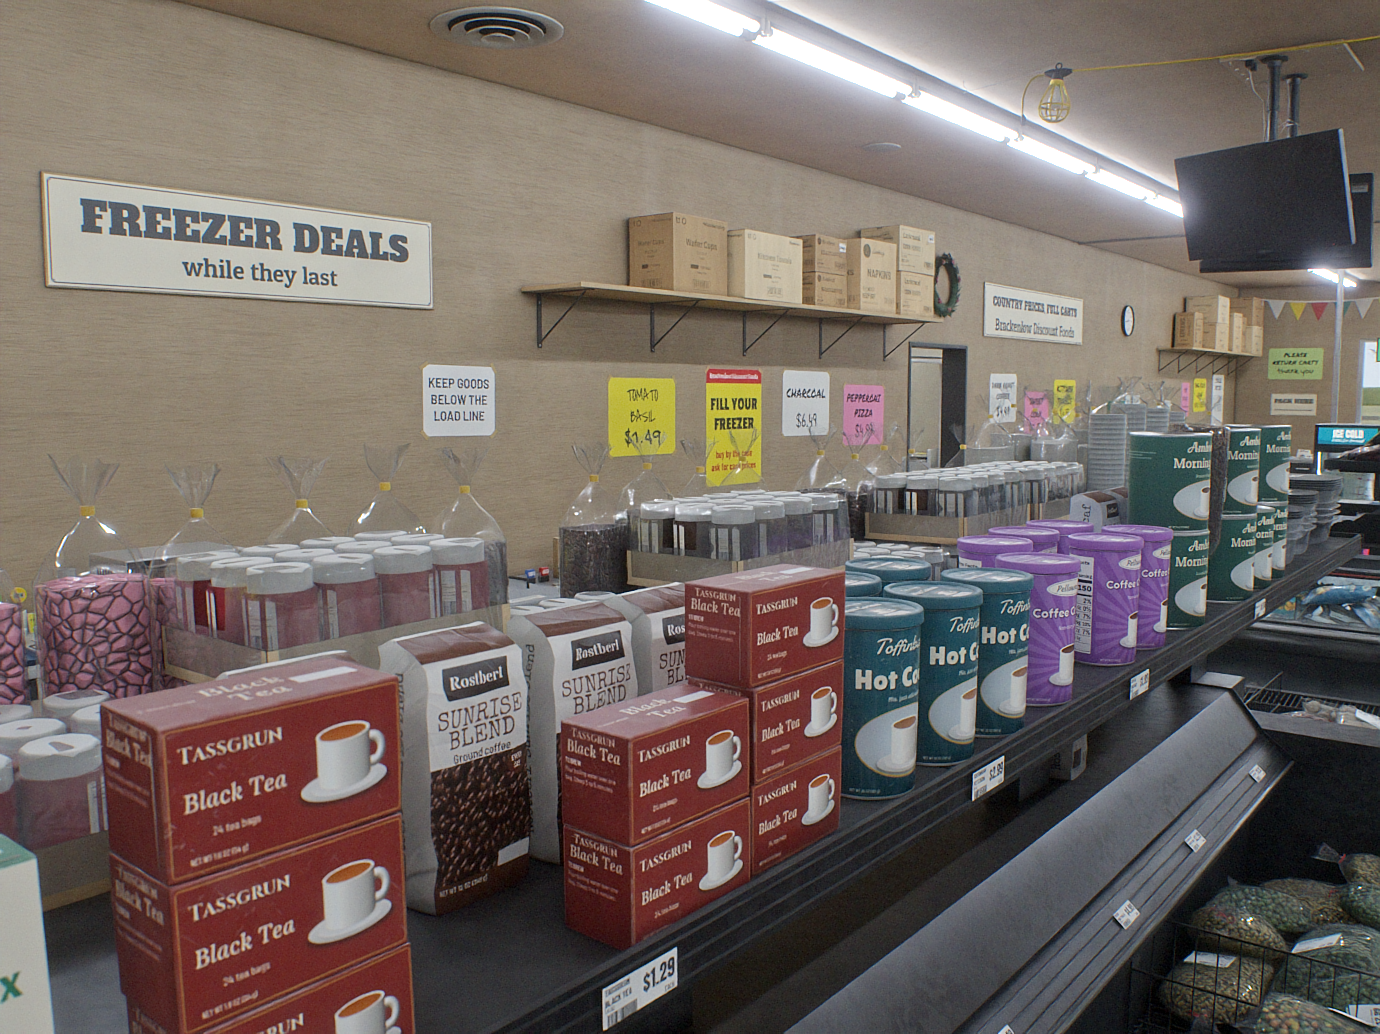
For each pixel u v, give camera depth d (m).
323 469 4.844
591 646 0.945
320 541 1.202
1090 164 7.120
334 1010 0.604
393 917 0.631
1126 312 12.393
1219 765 2.599
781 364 7.412
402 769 0.840
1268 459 2.291
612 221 6.109
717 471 6.961
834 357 7.900
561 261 5.839
